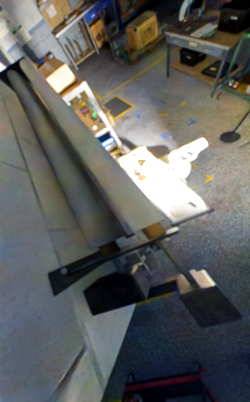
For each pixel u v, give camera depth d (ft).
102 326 0.669
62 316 0.556
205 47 6.224
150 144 8.223
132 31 9.855
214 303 0.514
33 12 10.852
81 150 1.035
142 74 10.415
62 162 1.062
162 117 8.525
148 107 9.182
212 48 6.027
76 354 0.506
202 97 7.965
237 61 7.888
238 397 4.239
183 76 8.948
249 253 5.172
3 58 4.289
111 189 0.823
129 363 5.412
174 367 4.935
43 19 11.325
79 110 5.689
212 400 4.024
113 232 0.795
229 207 5.845
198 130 7.421
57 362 0.448
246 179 5.942
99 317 0.690
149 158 5.536
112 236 0.769
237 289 4.985
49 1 10.168
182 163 3.870
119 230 0.867
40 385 0.386
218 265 5.381
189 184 6.715
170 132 7.994
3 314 0.424
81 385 0.457
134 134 8.890
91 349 0.561
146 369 5.182
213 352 4.714
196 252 5.763
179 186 4.667
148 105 9.237
